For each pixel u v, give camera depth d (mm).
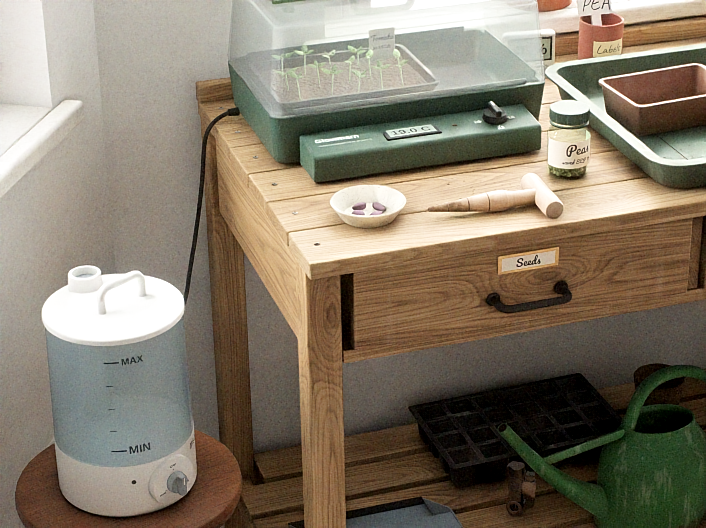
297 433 2828
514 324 2193
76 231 2445
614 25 2530
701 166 2183
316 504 2214
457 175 2252
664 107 2331
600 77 2492
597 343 2941
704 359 3028
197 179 2581
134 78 2484
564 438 2704
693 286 2258
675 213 2168
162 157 2549
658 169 2194
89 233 2491
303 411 2181
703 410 2857
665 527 2533
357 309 2102
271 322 2725
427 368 2854
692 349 3010
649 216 2158
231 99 2499
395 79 2381
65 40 2341
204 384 2735
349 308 2146
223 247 2559
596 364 2959
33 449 2378
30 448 2368
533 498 2582
